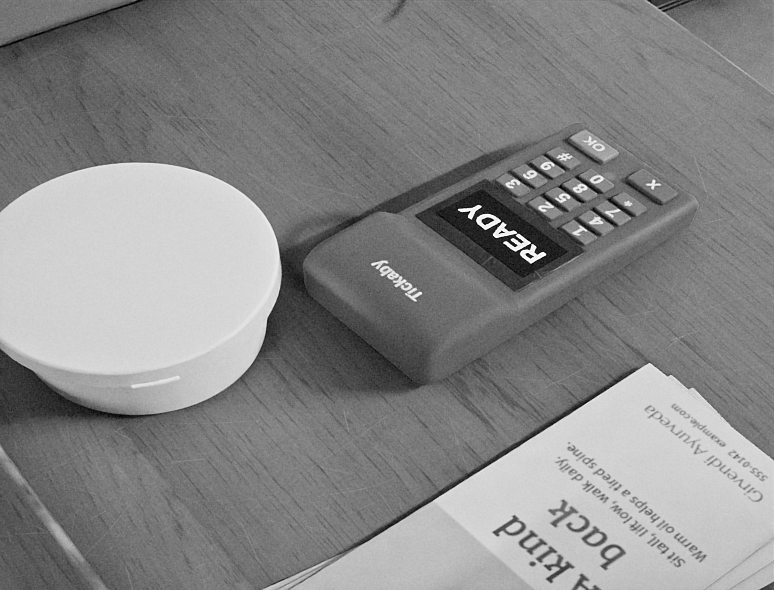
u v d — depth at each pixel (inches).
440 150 25.07
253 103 25.75
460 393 21.92
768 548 20.14
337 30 26.98
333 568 19.85
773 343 22.57
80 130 25.30
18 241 20.43
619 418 21.46
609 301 23.05
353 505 20.68
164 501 20.67
